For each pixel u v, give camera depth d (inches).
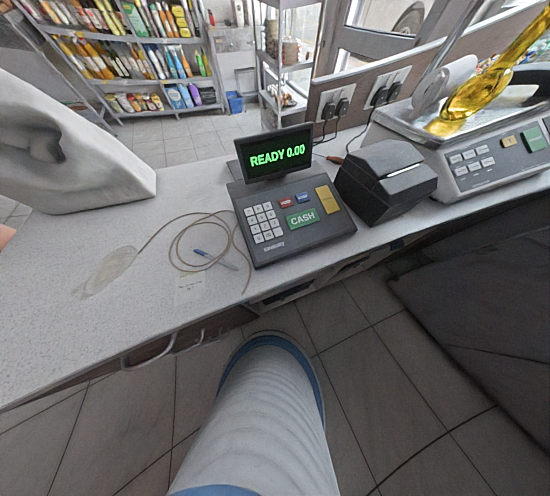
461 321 32.35
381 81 24.41
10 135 14.10
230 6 97.97
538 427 30.67
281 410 14.05
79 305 13.35
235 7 90.51
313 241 14.45
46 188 15.52
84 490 32.02
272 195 15.53
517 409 31.68
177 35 91.81
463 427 33.94
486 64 26.43
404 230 16.40
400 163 14.28
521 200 26.68
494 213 30.31
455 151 16.66
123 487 31.60
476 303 29.31
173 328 12.11
